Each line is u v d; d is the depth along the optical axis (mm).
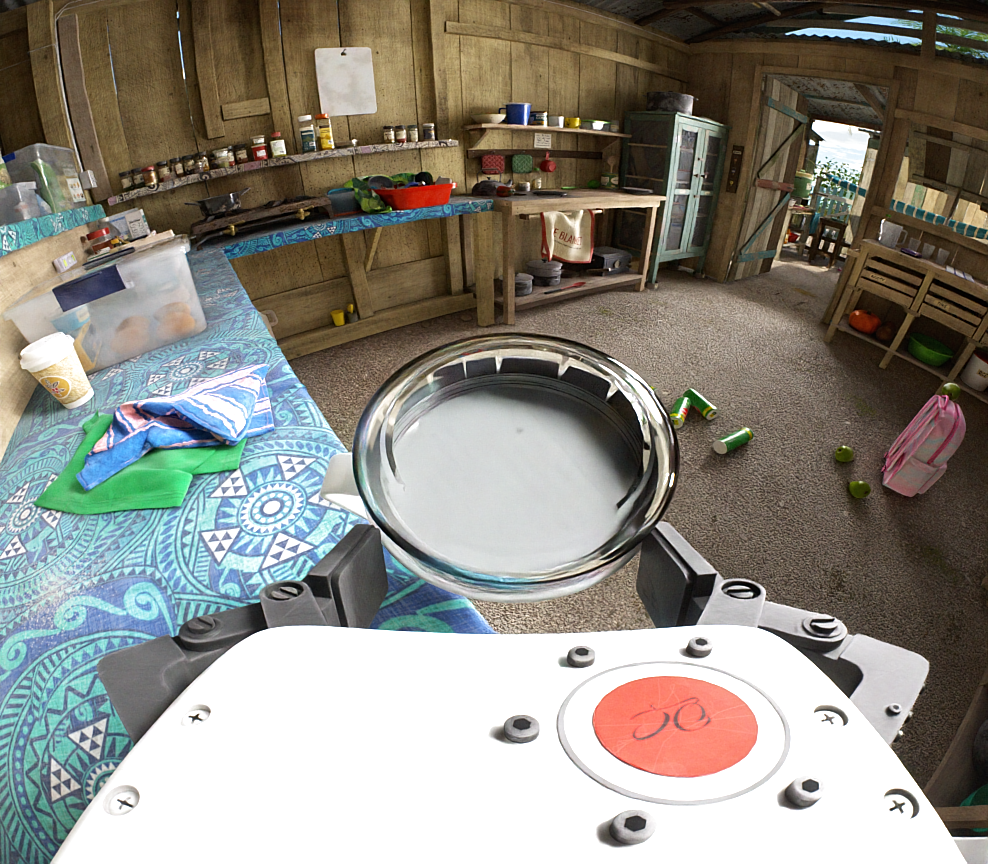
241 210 1427
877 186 1765
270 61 1132
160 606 248
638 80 2126
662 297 2841
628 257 2770
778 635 71
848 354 2206
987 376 1525
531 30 1568
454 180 2087
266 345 598
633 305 2696
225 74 1097
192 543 302
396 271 2270
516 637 64
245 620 79
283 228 1547
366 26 1218
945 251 1637
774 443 1542
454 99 1728
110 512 321
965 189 1523
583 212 2077
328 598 93
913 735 540
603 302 2730
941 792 318
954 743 416
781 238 3867
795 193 3795
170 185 1250
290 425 434
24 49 473
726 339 2303
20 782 90
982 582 856
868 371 2037
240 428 403
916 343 1857
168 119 1110
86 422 424
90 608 234
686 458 1492
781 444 1536
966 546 1000
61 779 109
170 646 66
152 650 64
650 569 118
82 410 471
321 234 1563
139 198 1273
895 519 1163
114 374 555
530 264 2528
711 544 1174
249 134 1364
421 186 1627
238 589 270
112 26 641
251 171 1493
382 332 2393
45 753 121
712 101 2271
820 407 1740
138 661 59
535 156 2206
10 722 129
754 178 2488
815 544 1129
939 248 1661
